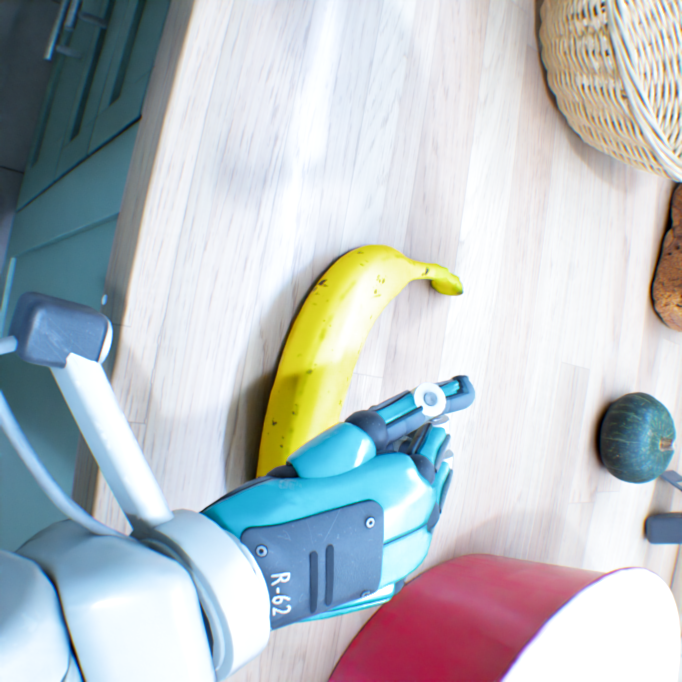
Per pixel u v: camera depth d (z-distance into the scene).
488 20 0.375
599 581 0.291
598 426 0.480
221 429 0.279
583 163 0.448
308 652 0.316
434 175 0.351
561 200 0.431
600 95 0.361
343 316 0.280
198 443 0.272
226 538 0.144
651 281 0.525
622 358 0.498
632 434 0.445
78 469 0.268
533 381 0.421
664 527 0.528
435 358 0.360
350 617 0.333
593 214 0.459
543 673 0.447
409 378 0.348
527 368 0.415
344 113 0.310
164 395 0.262
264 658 0.299
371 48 0.318
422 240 0.348
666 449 0.450
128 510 0.146
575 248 0.445
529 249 0.410
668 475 0.553
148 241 0.253
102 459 0.140
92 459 0.254
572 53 0.365
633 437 0.445
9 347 0.122
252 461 0.290
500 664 0.263
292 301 0.298
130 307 0.250
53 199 0.639
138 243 0.251
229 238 0.276
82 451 0.267
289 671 0.309
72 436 0.453
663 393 0.554
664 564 0.593
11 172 1.001
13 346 0.123
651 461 0.446
